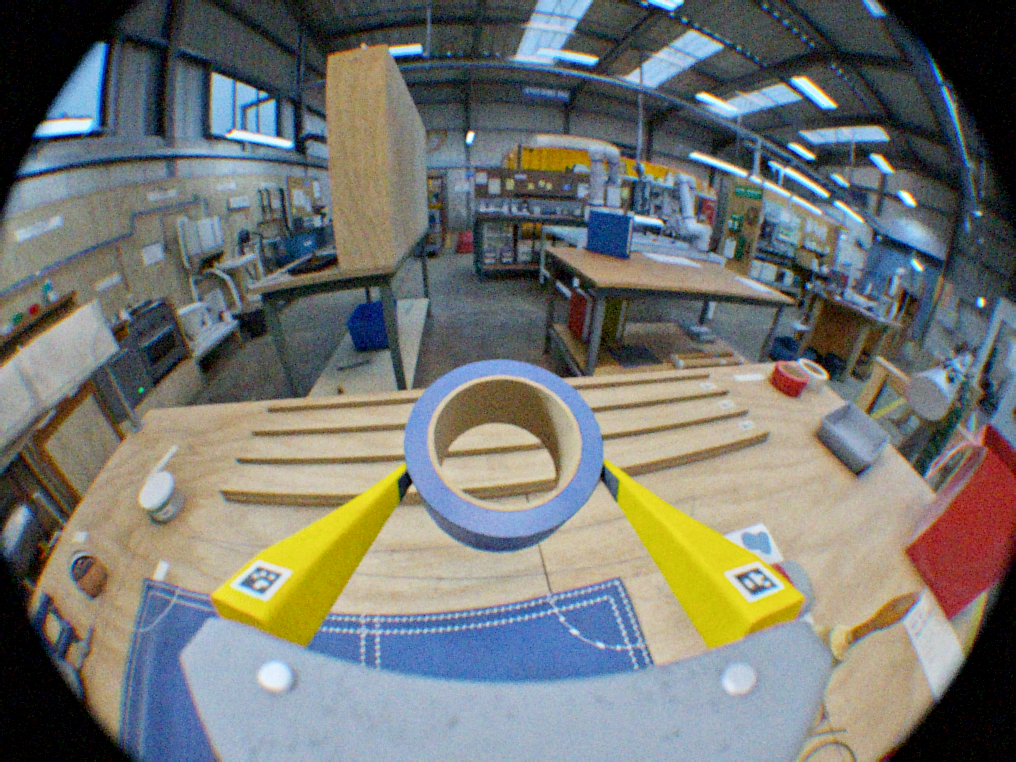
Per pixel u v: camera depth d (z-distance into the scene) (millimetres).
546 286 3994
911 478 309
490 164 8859
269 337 2731
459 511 132
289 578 54
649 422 510
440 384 174
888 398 1930
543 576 306
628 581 294
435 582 295
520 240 7639
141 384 1174
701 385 610
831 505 326
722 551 66
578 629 250
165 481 286
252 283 3155
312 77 3753
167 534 256
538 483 397
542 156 6878
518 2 3306
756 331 3147
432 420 159
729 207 3856
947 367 427
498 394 193
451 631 248
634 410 538
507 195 3969
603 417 522
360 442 457
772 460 430
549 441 203
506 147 8789
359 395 581
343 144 837
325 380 1702
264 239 3391
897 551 205
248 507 338
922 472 436
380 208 1007
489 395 193
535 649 235
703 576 61
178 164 1481
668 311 3432
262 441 438
